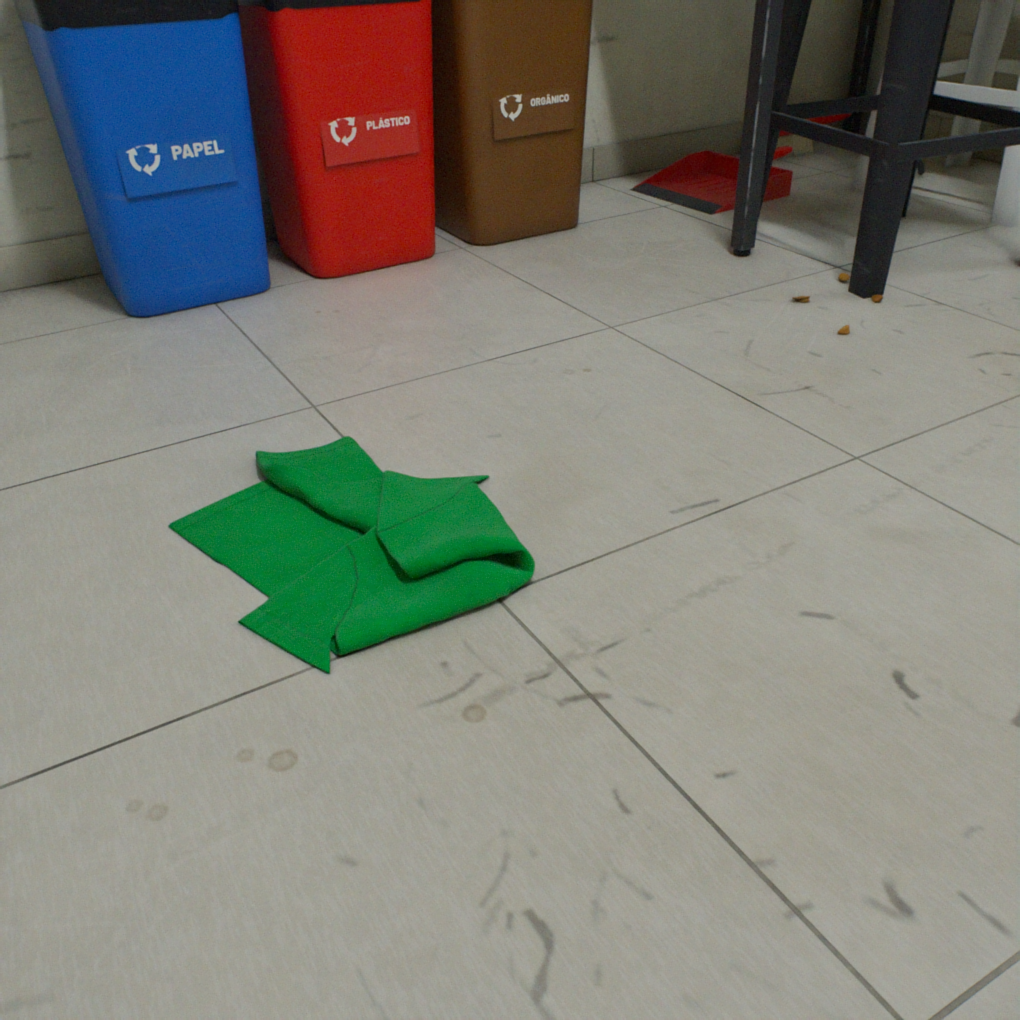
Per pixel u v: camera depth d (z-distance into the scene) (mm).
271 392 1198
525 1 1482
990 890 575
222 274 1454
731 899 575
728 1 2000
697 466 1010
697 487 975
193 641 795
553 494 972
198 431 1115
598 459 1030
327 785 660
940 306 1370
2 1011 531
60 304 1494
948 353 1232
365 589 836
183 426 1127
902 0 1246
